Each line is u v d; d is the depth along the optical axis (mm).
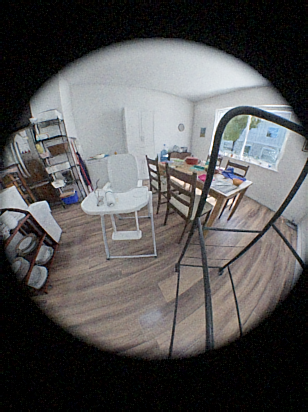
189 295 656
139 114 1901
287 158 1131
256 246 975
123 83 1567
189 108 2677
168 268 888
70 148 1423
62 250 936
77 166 1682
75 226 1312
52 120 944
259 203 1858
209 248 1058
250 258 859
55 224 1081
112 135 2226
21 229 641
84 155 2137
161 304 606
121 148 2518
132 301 618
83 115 1648
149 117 2039
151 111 1974
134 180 989
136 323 474
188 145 3480
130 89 1760
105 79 1300
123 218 1503
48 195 1554
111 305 569
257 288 573
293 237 932
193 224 476
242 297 551
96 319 453
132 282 761
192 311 542
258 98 1146
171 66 1077
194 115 2858
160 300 634
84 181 1988
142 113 1914
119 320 479
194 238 1202
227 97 1699
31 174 1198
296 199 1117
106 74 1152
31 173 1191
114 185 982
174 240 1189
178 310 559
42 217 818
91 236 1187
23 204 743
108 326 428
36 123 799
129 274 825
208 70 1042
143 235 1257
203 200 384
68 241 1065
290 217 1248
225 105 1850
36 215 736
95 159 1956
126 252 1035
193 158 1535
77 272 759
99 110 1756
